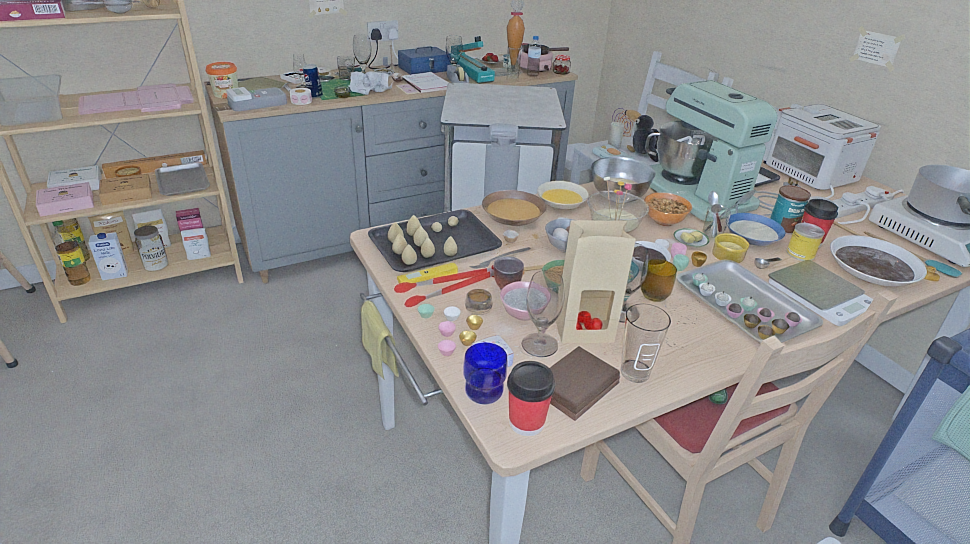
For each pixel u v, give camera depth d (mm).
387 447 2042
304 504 1850
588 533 1815
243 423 2097
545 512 1866
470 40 3074
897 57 2129
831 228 1877
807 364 1301
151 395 2183
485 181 2132
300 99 2399
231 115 2285
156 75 2509
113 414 2103
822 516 1901
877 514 1728
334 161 2579
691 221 1872
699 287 1542
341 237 2782
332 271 2875
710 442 1403
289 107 2381
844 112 2155
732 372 1317
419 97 2601
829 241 1810
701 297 1508
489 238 1718
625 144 3148
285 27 2644
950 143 2044
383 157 2671
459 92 2390
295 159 2496
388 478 1941
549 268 1547
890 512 1770
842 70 2309
